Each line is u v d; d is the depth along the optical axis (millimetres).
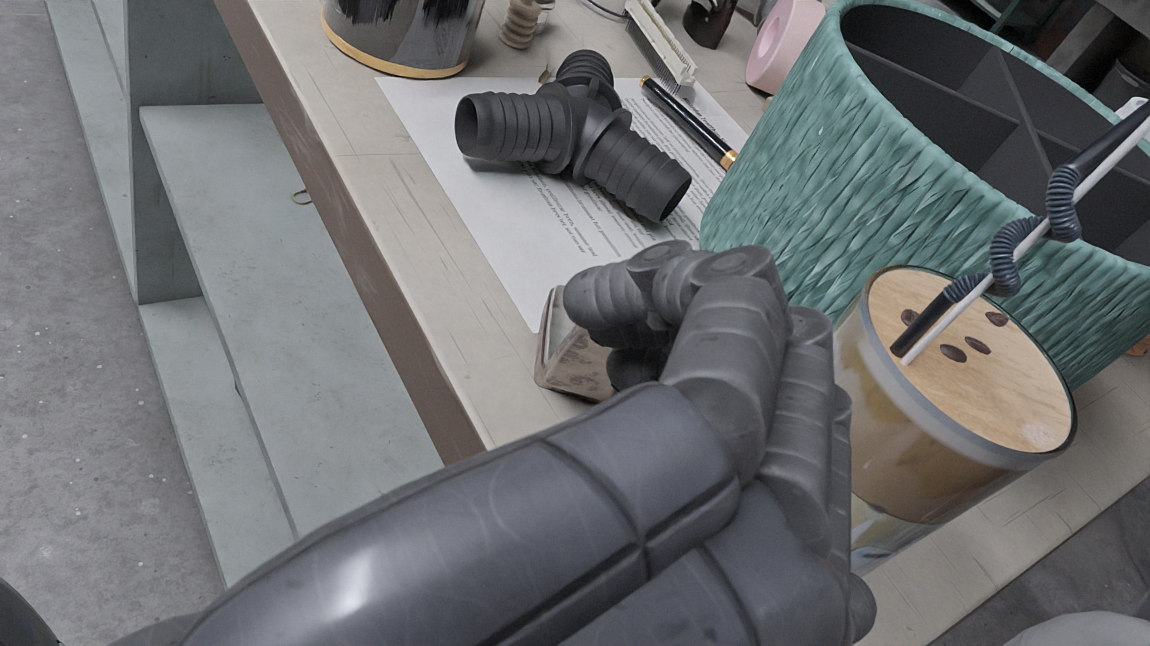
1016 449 192
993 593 330
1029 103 391
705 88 551
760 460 96
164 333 1215
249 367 790
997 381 210
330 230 380
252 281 863
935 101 327
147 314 1226
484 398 303
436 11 403
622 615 87
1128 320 276
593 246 388
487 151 376
